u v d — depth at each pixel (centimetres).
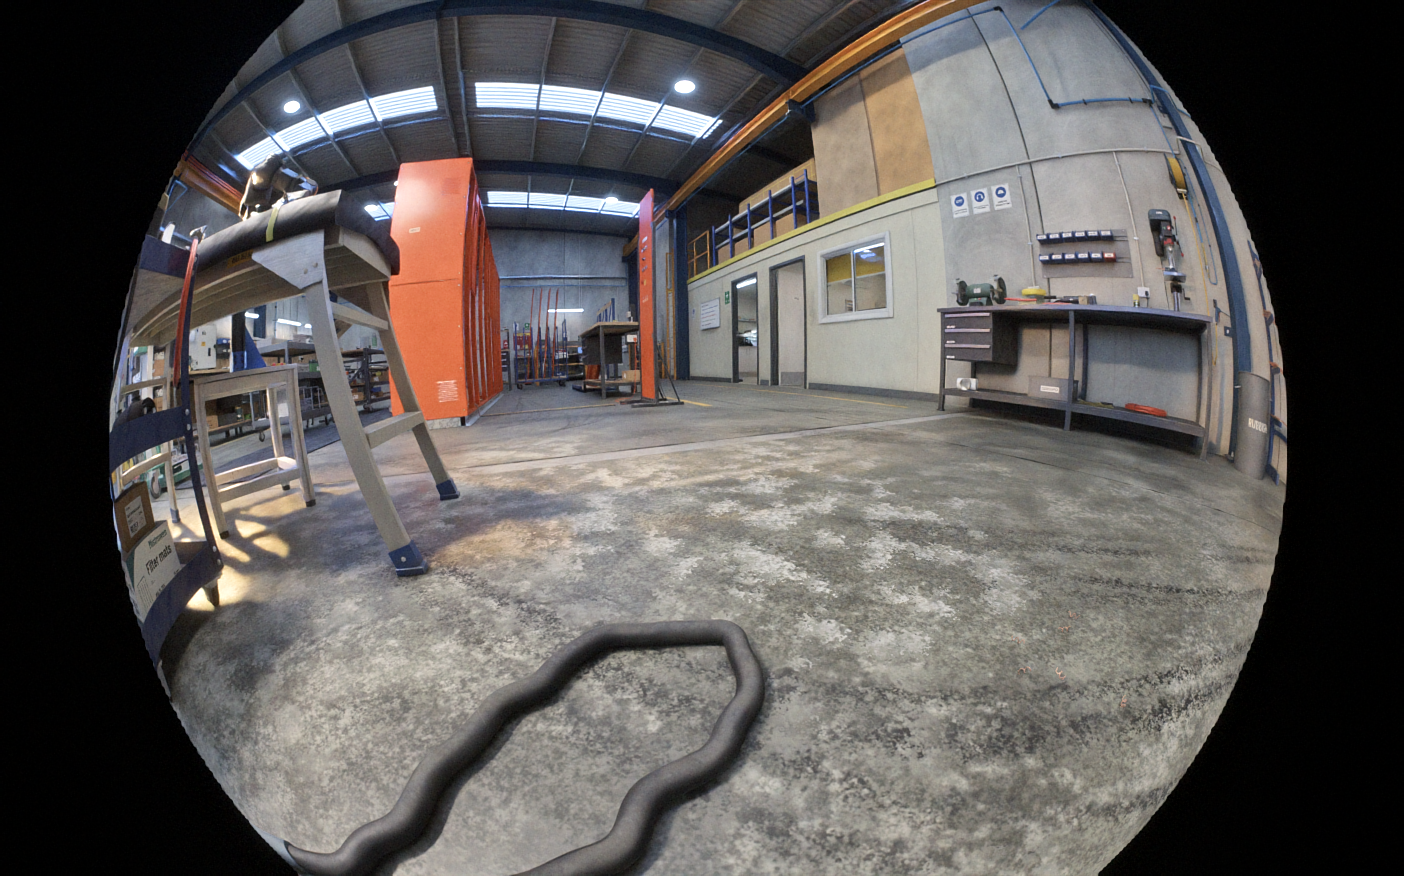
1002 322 248.6
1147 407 139.3
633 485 115.5
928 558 63.8
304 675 27.0
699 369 896.5
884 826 18.9
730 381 768.5
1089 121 128.5
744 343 1083.1
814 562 66.9
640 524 86.4
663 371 1099.8
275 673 24.2
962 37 193.6
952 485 104.1
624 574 64.5
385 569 58.3
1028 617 41.1
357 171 492.1
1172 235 92.7
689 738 31.5
